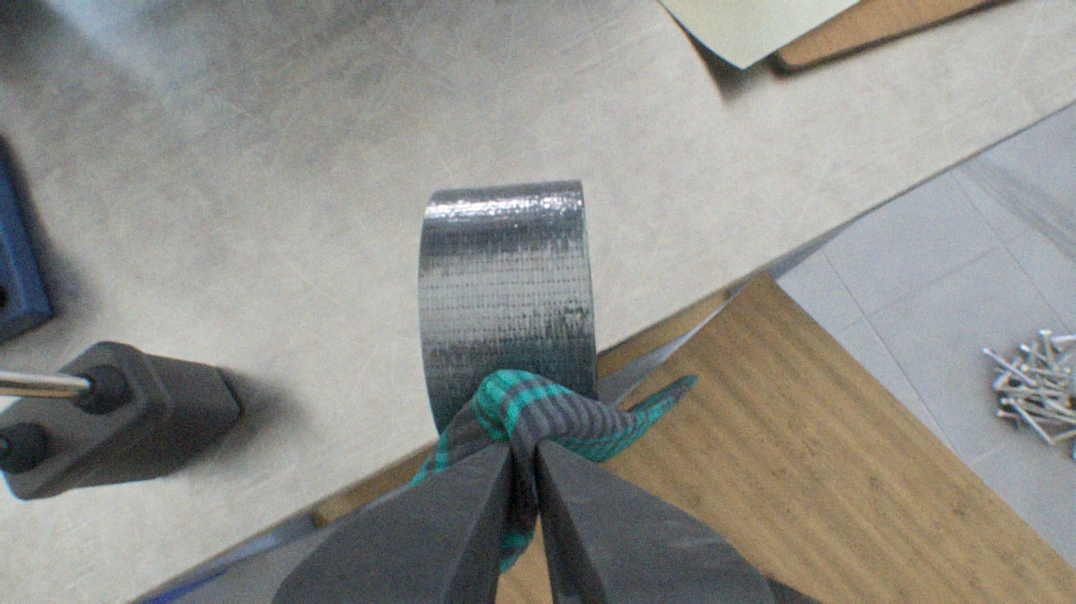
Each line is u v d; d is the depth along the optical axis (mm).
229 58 297
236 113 290
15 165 293
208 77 296
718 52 269
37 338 273
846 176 261
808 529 408
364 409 255
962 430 1074
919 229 1156
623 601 66
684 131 271
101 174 289
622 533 83
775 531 409
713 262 257
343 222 274
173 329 269
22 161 294
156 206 283
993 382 1087
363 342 261
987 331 1107
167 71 298
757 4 273
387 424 253
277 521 248
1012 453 1060
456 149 277
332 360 260
